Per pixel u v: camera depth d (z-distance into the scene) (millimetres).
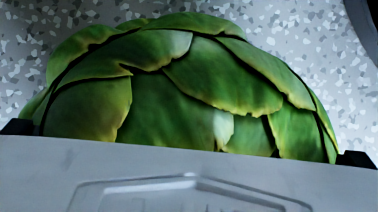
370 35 358
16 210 130
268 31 369
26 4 348
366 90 384
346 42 377
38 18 350
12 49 351
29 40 351
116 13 356
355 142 388
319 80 378
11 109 356
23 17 349
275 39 371
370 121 387
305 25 372
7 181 144
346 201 150
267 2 367
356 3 357
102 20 355
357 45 378
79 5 352
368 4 351
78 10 353
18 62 352
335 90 381
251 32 368
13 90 355
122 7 356
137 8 357
